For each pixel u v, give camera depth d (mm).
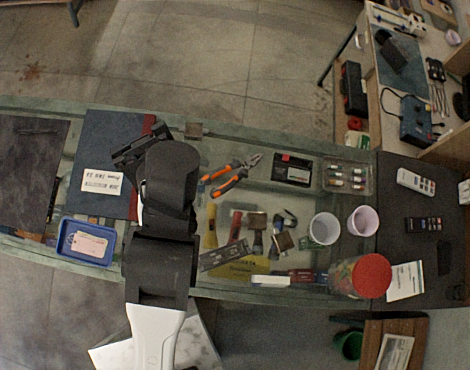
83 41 2018
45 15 2049
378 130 1236
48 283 1583
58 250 791
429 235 962
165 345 336
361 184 971
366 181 976
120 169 431
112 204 837
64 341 1508
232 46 2146
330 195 1378
